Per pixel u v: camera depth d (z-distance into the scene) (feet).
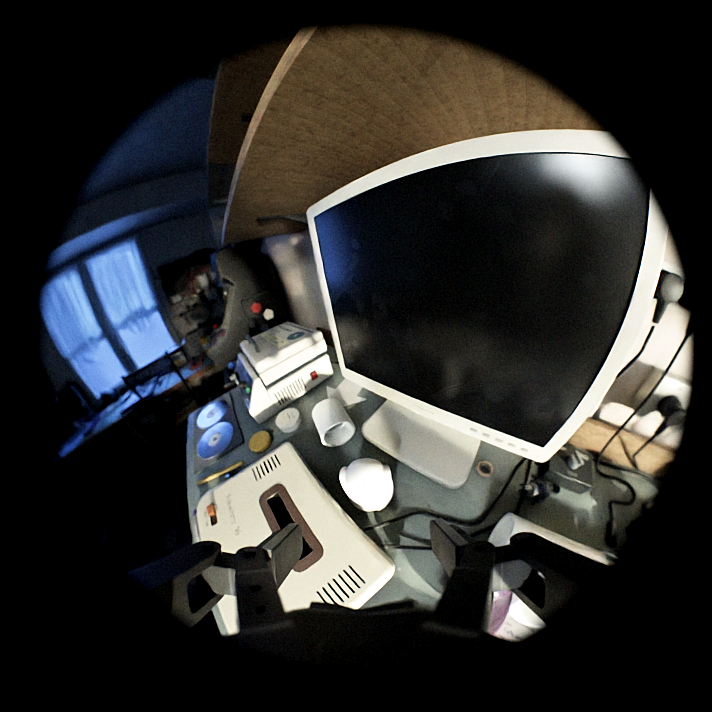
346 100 0.209
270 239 2.487
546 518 0.392
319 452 1.012
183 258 3.380
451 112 0.233
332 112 0.247
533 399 0.455
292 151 0.394
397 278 0.638
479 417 0.654
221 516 0.474
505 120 0.202
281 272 2.704
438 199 0.396
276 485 0.638
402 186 0.435
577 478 0.406
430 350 0.691
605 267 0.182
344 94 0.188
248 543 0.397
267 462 0.747
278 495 0.617
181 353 3.881
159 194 1.874
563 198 0.186
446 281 0.518
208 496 0.545
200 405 3.461
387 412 1.177
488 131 0.276
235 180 0.460
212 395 4.189
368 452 0.979
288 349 1.295
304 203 0.950
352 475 0.612
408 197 0.446
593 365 0.276
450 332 0.594
